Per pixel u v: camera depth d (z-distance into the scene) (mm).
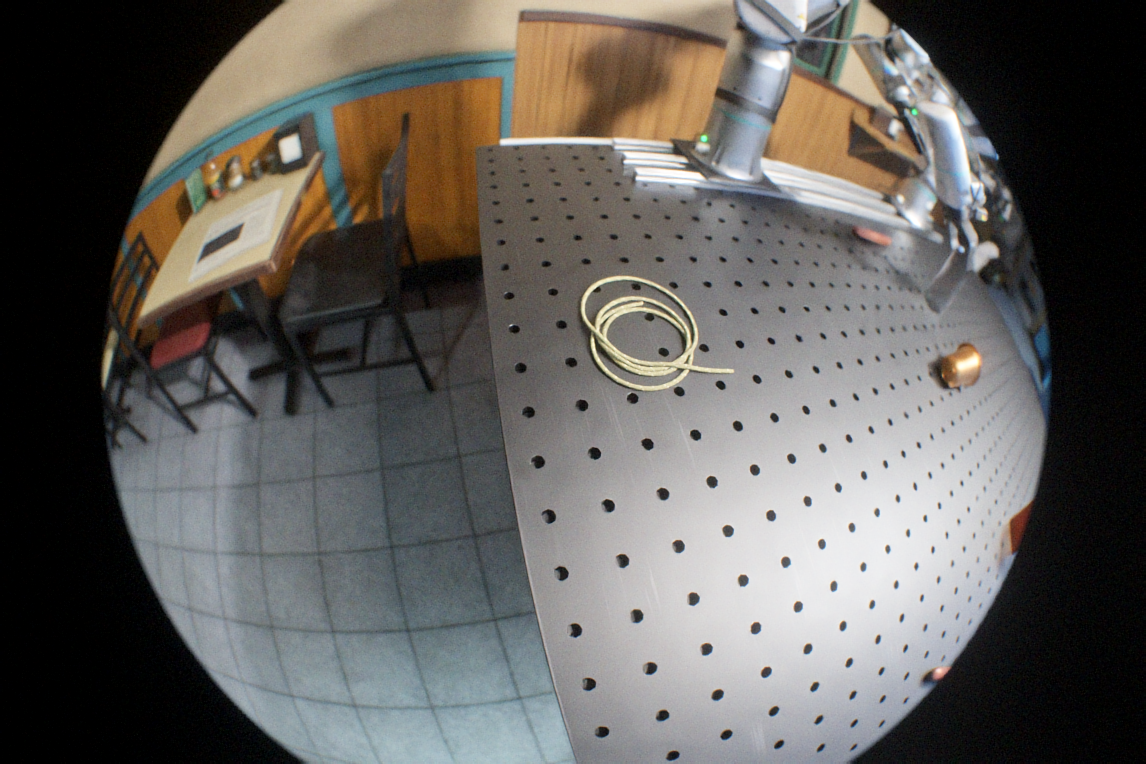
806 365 458
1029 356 2676
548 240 525
